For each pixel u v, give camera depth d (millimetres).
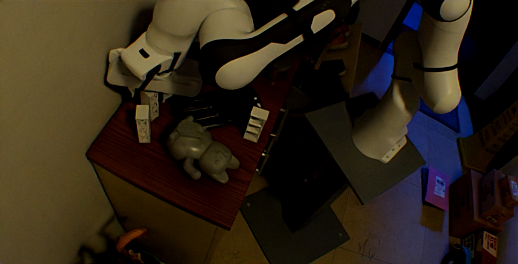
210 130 754
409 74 763
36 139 452
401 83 807
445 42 597
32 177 467
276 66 858
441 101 681
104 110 680
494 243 1560
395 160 995
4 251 401
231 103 796
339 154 955
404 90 817
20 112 388
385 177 944
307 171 1835
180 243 916
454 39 585
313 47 1176
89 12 473
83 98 571
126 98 775
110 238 1006
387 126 881
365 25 2698
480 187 1748
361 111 1088
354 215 1743
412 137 2236
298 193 1736
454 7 432
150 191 634
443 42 600
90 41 516
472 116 2640
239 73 477
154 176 650
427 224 1808
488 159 2112
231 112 780
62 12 401
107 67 619
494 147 2012
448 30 568
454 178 2102
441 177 1958
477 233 1686
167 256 1172
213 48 462
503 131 1879
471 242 1648
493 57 2411
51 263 603
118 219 1034
